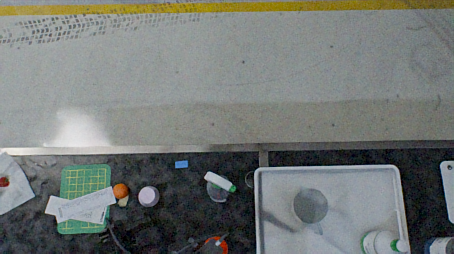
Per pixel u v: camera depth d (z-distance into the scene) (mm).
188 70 2372
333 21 2471
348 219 1324
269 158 1385
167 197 1346
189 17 2473
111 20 2464
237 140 2251
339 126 2278
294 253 1293
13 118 2281
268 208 1333
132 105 2307
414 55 2408
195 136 2257
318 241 1304
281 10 2491
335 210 1332
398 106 2314
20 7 2487
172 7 2493
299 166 1378
